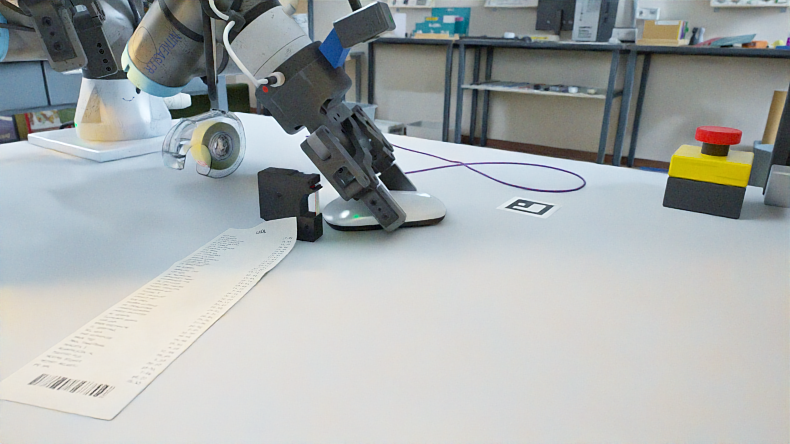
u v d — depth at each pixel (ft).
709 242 1.538
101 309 1.122
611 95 11.923
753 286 1.276
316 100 1.478
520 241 1.520
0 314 1.096
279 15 1.488
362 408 0.846
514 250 1.458
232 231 1.549
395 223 1.528
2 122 13.600
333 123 1.497
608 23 12.542
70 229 1.547
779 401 0.880
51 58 1.205
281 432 0.793
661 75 12.952
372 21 1.433
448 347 1.011
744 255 1.453
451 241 1.511
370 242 1.494
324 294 1.201
